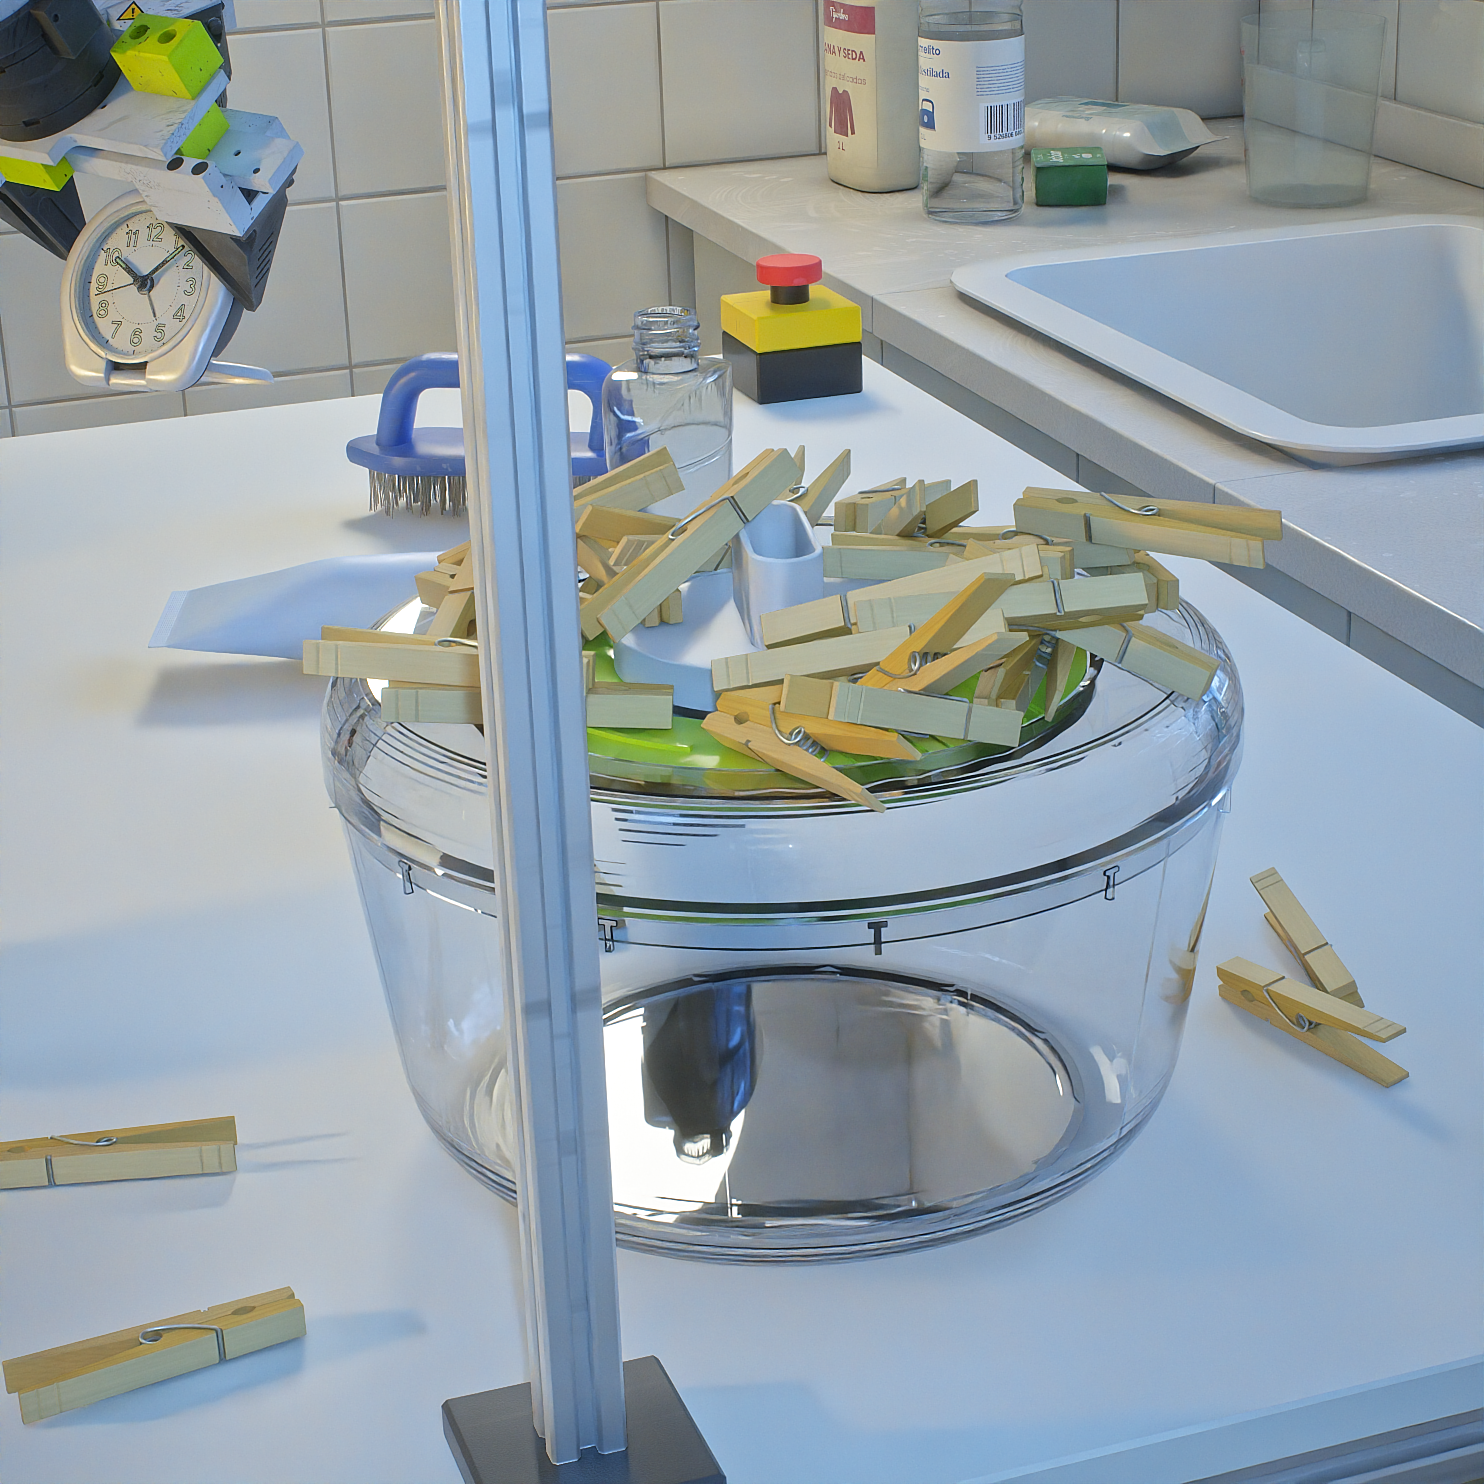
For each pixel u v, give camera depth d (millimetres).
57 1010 1003
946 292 2086
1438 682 1495
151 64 1005
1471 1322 792
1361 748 1189
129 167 1022
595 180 2575
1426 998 976
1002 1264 829
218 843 1137
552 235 617
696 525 850
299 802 1174
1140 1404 762
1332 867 1079
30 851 1136
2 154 1040
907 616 797
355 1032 980
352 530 1524
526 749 656
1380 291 2197
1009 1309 807
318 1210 870
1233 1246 834
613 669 866
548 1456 729
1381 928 1029
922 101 2300
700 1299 817
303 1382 785
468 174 607
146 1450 757
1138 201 2380
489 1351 796
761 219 2360
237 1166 897
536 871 667
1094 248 2145
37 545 1519
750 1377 780
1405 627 1441
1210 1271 822
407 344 2571
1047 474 1578
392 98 2492
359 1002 1001
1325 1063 936
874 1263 832
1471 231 2179
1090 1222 849
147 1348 783
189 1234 859
